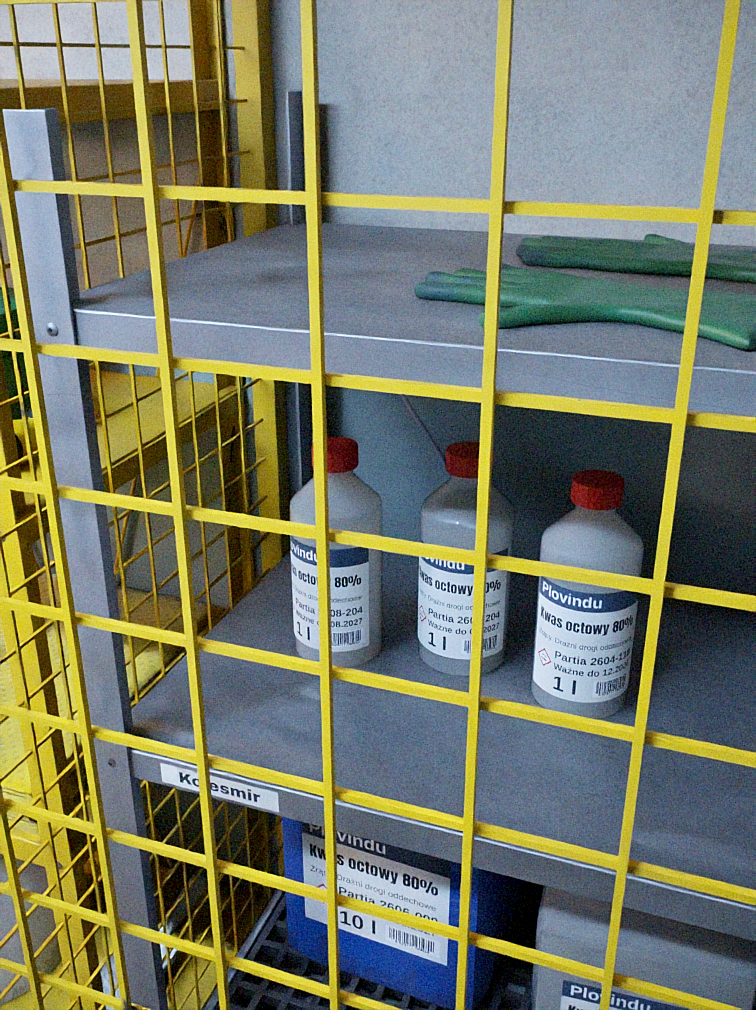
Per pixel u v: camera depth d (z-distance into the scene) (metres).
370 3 0.994
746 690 0.935
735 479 1.049
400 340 0.625
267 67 1.041
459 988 0.360
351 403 1.174
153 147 0.278
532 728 0.883
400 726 0.886
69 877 1.016
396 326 0.653
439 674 0.961
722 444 1.040
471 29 0.971
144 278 0.800
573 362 0.591
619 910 0.321
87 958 1.060
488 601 0.925
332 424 1.194
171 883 1.571
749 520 1.060
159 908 1.525
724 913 0.705
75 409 0.731
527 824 0.772
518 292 0.691
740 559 1.080
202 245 1.163
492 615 0.934
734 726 0.885
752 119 0.916
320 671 0.326
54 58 1.138
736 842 0.754
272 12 1.032
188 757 0.368
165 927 1.128
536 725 0.887
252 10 1.006
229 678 0.956
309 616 0.953
